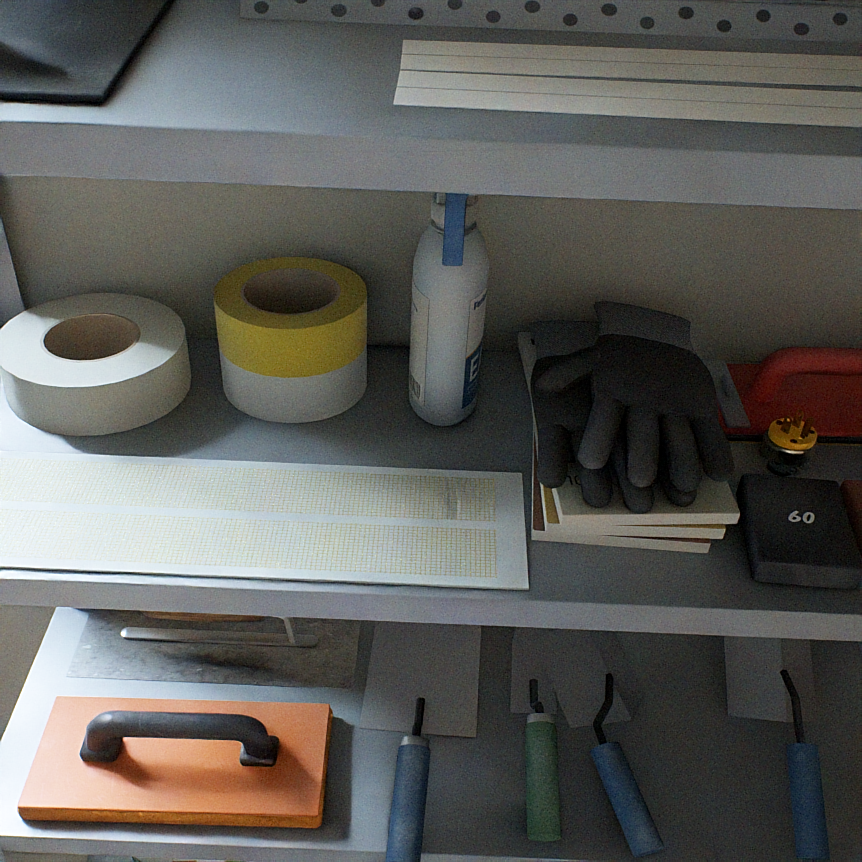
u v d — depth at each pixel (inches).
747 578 29.18
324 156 20.07
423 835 37.82
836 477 32.75
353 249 36.10
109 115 20.12
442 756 40.45
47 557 28.76
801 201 20.38
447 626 43.48
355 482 31.66
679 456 28.84
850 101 21.92
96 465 31.85
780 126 20.77
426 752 38.50
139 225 35.74
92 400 32.30
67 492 30.89
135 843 37.38
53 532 29.53
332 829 37.89
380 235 35.72
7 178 34.74
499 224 35.31
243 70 22.26
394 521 30.37
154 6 24.90
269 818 37.50
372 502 30.94
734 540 30.36
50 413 32.68
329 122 20.19
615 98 21.62
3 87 20.55
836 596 28.75
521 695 42.50
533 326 35.67
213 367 36.34
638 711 42.40
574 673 42.91
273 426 33.86
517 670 43.06
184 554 29.05
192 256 36.47
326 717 40.63
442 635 43.27
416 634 43.29
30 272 37.09
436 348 31.93
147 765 38.71
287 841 37.47
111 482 31.26
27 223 35.82
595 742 41.17
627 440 29.22
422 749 38.46
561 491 29.71
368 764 40.06
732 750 41.08
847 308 37.07
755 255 35.79
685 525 29.44
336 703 42.23
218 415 34.22
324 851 37.35
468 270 30.47
